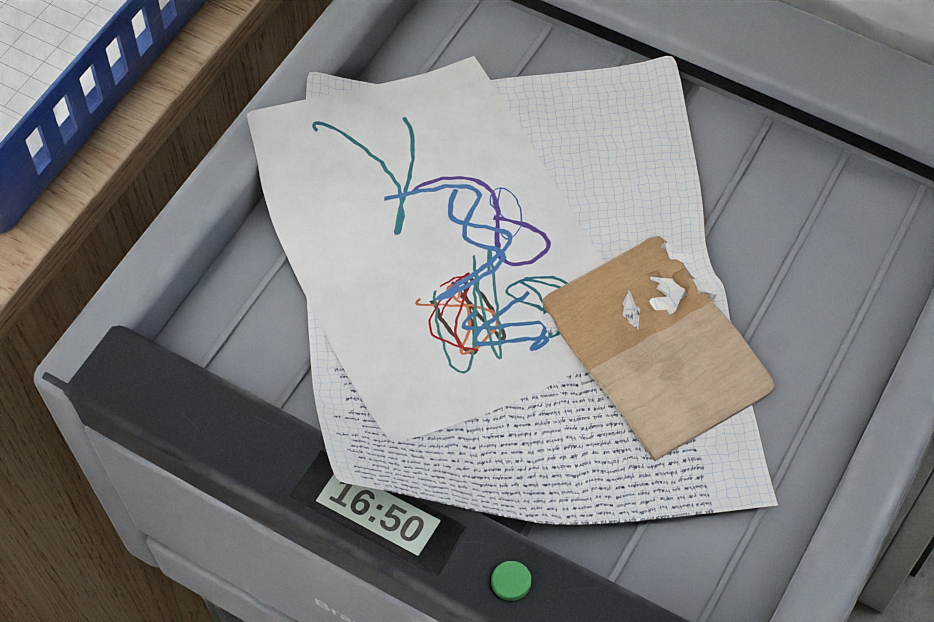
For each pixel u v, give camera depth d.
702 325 0.776
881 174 0.831
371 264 0.806
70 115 0.842
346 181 0.833
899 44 0.891
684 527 0.729
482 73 0.871
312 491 0.711
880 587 1.444
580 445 0.750
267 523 0.728
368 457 0.720
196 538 0.818
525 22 0.893
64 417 0.767
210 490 0.736
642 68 0.864
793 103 0.834
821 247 0.808
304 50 0.847
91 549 1.071
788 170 0.834
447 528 0.700
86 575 1.082
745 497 0.732
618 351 0.772
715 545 0.724
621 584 0.716
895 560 1.385
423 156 0.842
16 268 0.827
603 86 0.863
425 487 0.710
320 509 0.706
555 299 0.787
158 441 0.728
